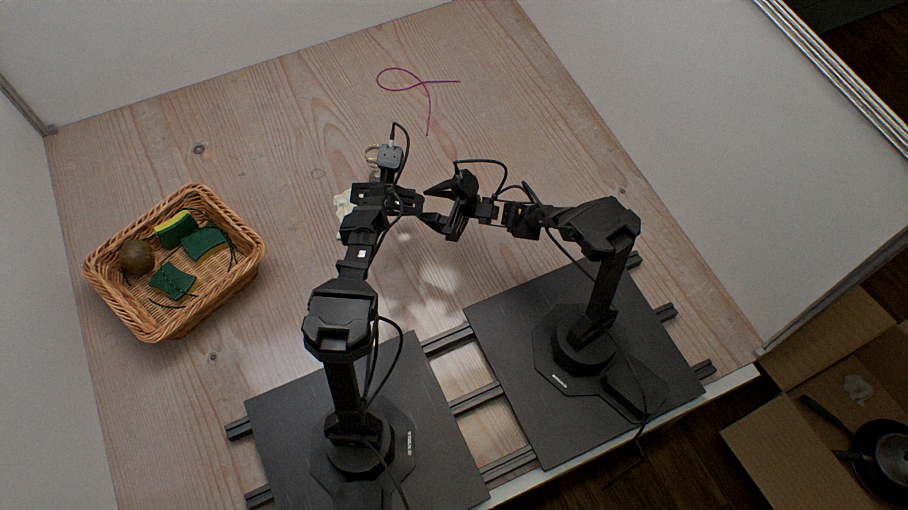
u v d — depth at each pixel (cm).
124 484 129.2
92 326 145.1
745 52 115.9
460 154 167.4
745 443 187.6
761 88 115.6
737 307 147.2
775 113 114.7
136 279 148.9
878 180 100.1
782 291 131.0
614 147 168.5
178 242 151.8
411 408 132.7
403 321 145.6
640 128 157.3
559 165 165.8
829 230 113.2
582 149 168.2
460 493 125.0
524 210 123.5
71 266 152.1
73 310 144.5
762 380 219.1
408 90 177.6
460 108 174.6
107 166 165.6
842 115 101.8
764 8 105.8
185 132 170.8
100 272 143.2
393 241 155.3
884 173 98.7
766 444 186.5
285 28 176.5
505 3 193.6
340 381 101.1
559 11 172.5
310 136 170.2
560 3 170.4
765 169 122.4
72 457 117.2
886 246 100.9
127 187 162.6
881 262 103.0
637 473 204.9
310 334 93.3
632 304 143.6
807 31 101.7
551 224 113.0
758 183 125.6
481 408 136.4
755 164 124.4
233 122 172.4
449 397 137.5
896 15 301.1
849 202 106.9
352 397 105.0
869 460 197.4
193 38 167.0
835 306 204.6
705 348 142.6
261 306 147.4
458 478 126.3
